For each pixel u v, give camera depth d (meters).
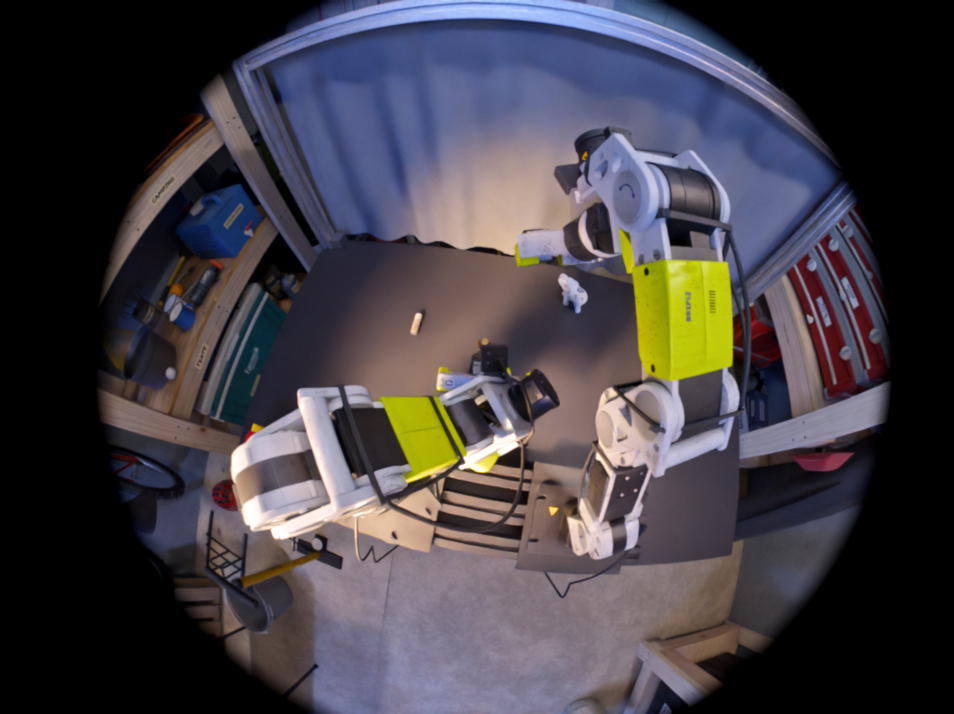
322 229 0.667
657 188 0.134
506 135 0.431
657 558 0.461
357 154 0.488
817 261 0.530
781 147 0.257
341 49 0.263
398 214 0.683
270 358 0.604
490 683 0.798
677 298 0.151
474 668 0.835
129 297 0.558
